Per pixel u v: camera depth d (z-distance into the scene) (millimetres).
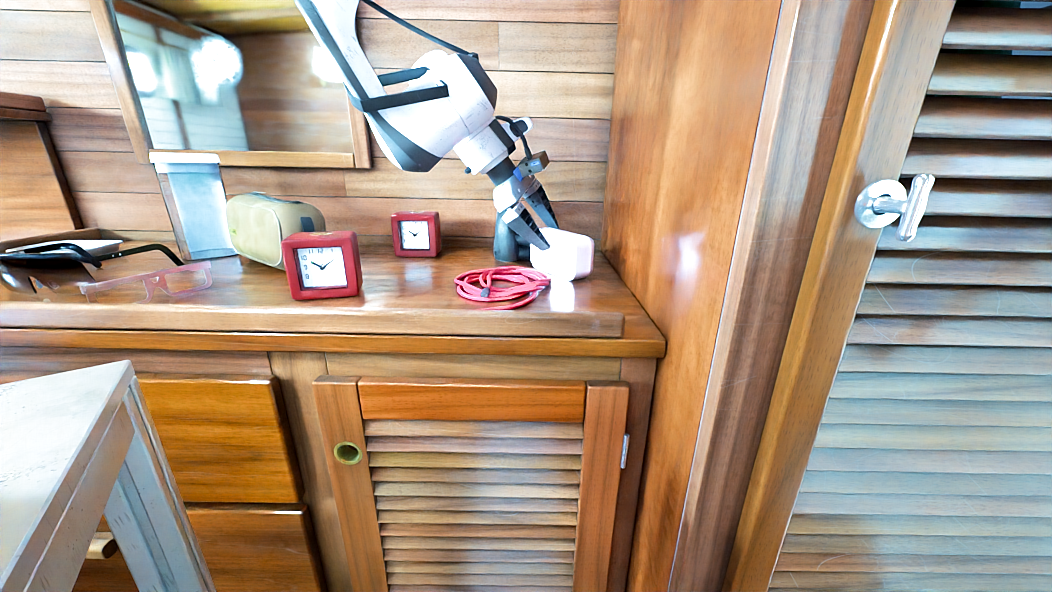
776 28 256
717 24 339
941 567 372
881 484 340
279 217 621
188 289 566
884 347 302
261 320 436
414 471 520
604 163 849
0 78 794
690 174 392
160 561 376
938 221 270
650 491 503
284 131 817
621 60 721
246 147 827
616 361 480
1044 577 382
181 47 766
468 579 585
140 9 744
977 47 227
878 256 277
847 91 251
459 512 545
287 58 772
